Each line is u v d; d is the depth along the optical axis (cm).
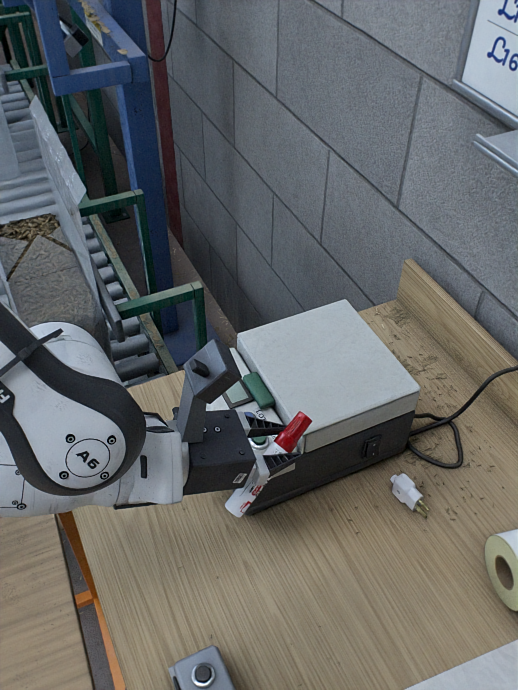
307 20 128.2
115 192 282.2
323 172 141.3
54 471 47.6
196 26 183.1
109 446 48.3
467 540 86.6
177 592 81.4
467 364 106.4
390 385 85.7
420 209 113.3
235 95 172.7
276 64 145.9
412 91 105.5
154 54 227.3
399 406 86.2
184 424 62.6
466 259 106.0
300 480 87.6
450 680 74.3
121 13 158.6
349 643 77.2
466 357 106.0
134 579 82.5
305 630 78.2
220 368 57.6
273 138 159.2
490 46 81.4
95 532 87.0
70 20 345.0
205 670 68.5
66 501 58.7
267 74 151.5
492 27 80.2
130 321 178.6
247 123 171.0
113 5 156.7
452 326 106.9
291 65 139.7
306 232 158.4
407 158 112.2
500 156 76.1
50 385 46.0
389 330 114.6
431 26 96.9
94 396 47.7
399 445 93.6
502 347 99.2
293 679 74.3
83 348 54.9
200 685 67.9
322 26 123.9
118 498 61.2
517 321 99.4
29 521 88.9
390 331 114.4
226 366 57.4
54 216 143.6
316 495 91.2
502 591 79.9
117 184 310.1
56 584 82.7
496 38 80.2
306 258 163.0
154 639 77.3
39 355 45.5
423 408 102.3
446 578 82.9
